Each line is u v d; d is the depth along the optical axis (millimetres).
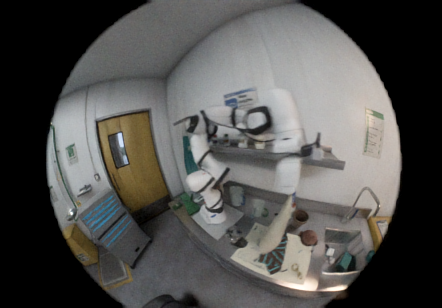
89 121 415
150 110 1246
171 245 987
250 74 508
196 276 584
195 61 732
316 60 190
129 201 1141
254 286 424
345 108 208
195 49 653
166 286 352
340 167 219
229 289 428
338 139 302
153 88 1153
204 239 463
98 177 643
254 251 359
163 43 428
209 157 522
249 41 359
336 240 229
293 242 338
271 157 437
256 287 406
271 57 359
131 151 1163
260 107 232
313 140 421
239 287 442
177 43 512
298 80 342
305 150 201
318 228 341
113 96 641
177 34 365
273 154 426
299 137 179
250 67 480
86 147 449
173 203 794
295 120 189
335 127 298
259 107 235
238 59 494
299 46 197
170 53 654
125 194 1089
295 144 164
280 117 202
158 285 323
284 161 211
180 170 1805
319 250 210
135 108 1027
